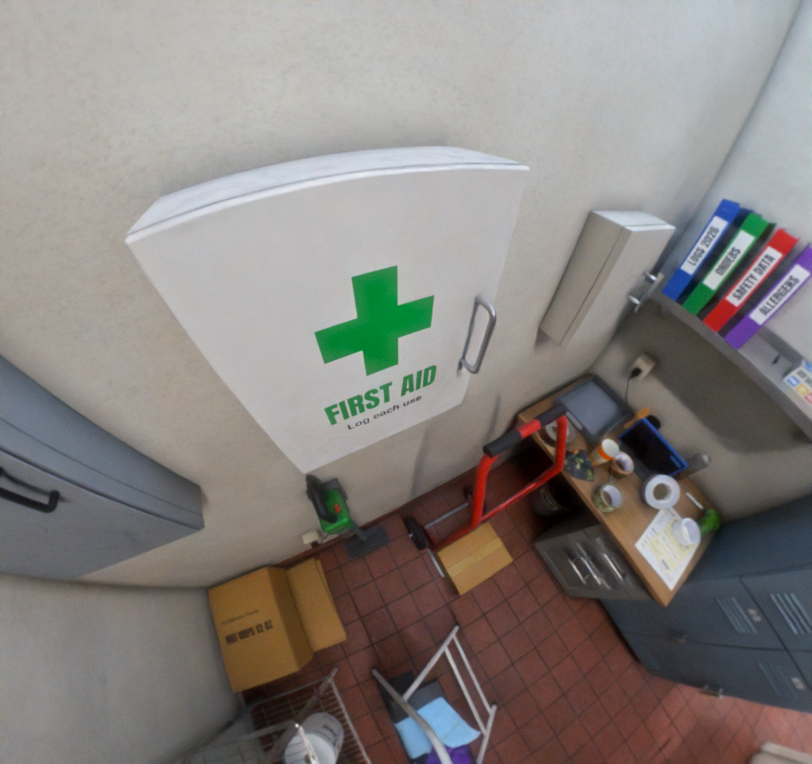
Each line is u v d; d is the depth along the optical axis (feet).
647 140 1.044
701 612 2.011
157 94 0.380
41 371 0.641
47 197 0.386
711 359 2.336
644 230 1.214
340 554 4.694
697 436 2.729
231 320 0.569
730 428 2.305
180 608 2.914
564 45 0.588
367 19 0.429
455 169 0.529
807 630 0.962
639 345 3.161
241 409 1.306
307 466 1.258
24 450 0.540
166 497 1.217
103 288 0.620
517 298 1.692
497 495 5.320
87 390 0.794
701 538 2.418
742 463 2.229
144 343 0.816
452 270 0.766
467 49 0.553
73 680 1.172
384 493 3.701
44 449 0.617
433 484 4.742
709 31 0.546
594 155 1.029
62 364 0.677
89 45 0.234
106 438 0.942
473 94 0.674
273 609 3.426
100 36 0.234
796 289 1.069
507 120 0.781
